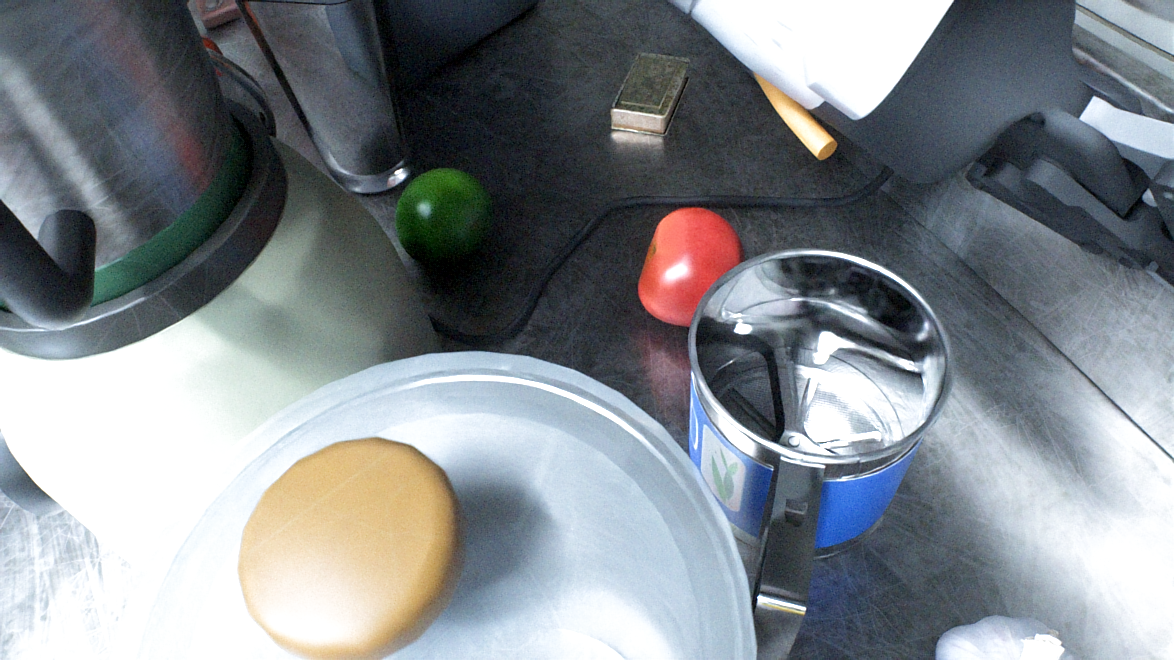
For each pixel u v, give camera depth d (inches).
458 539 4.65
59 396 10.36
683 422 15.65
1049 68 8.08
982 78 8.19
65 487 11.37
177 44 9.43
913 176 9.58
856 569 13.55
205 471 11.26
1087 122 8.19
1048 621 12.64
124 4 8.41
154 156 9.39
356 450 4.95
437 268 18.85
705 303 12.62
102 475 11.02
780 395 14.96
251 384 11.15
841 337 14.48
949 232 17.65
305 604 4.34
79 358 10.22
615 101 21.25
